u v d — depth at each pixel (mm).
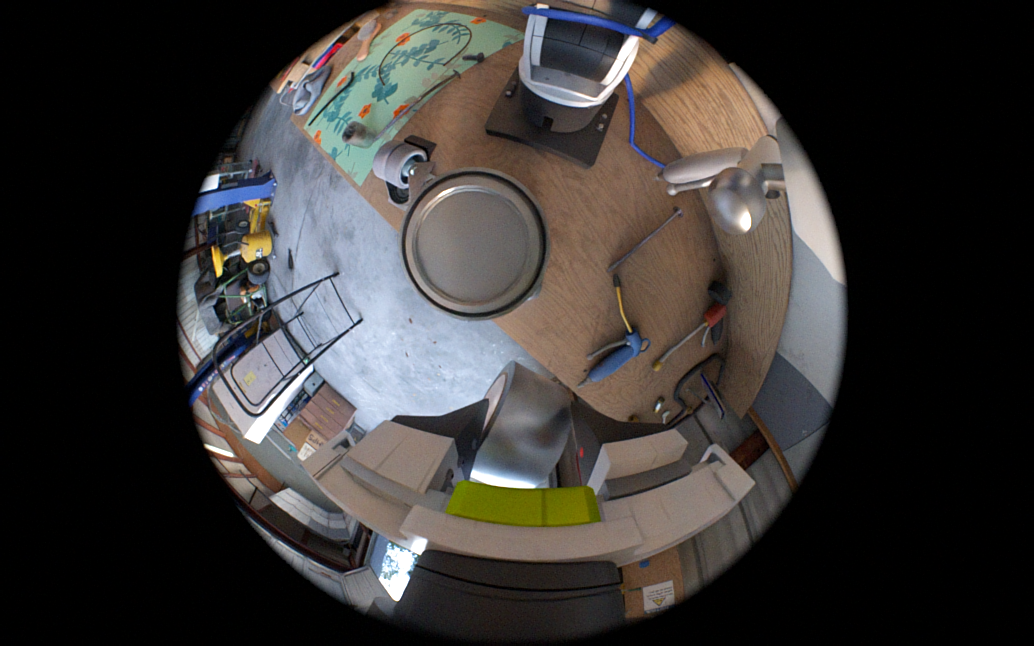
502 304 130
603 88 61
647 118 121
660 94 71
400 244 113
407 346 1436
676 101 63
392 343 1434
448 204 104
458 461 61
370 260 1098
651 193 179
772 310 103
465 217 108
